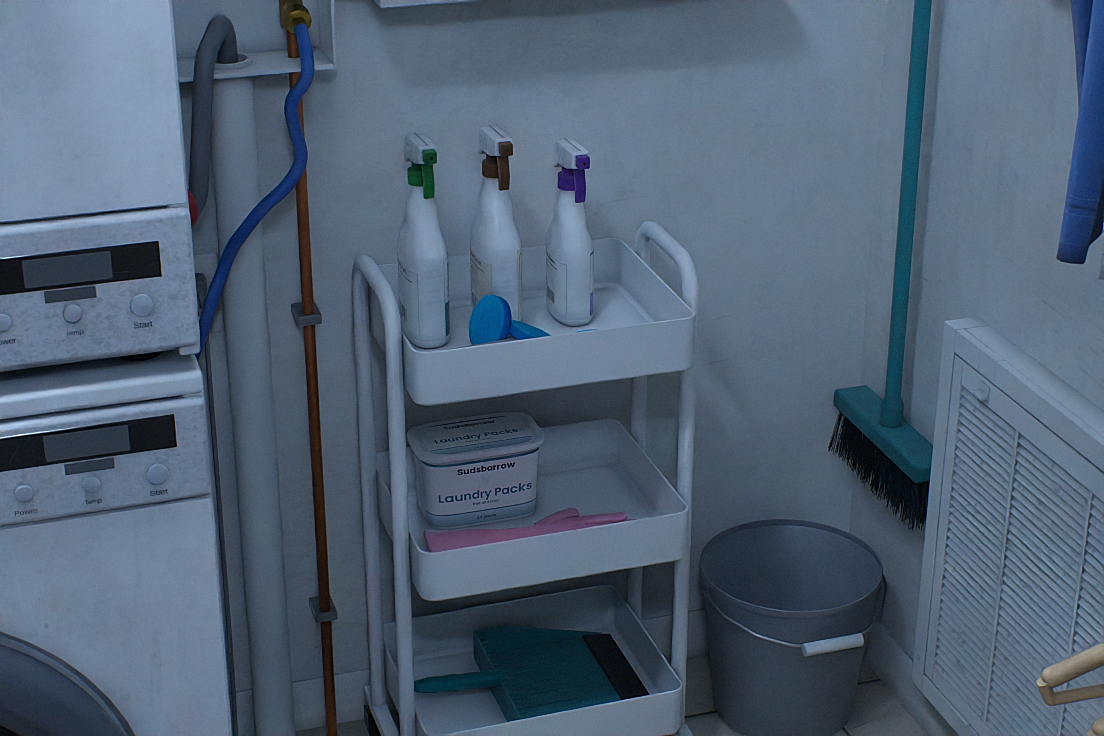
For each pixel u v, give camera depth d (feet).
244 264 8.415
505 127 8.802
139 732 6.320
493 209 8.408
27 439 5.771
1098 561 7.766
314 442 8.965
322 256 8.775
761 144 9.245
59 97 5.418
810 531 9.956
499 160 8.266
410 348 7.940
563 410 9.492
